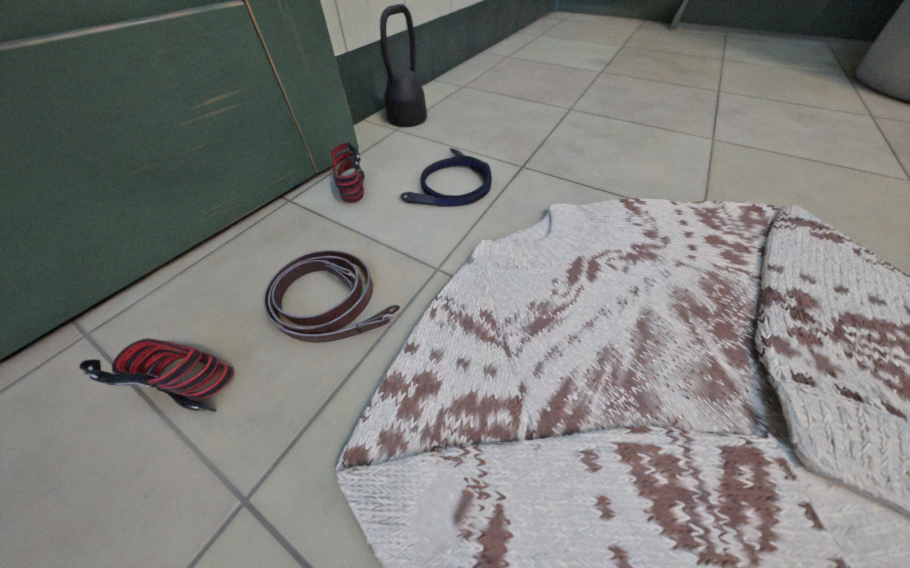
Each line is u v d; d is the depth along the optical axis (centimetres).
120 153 29.4
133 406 27.2
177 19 28.4
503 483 20.8
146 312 33.6
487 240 38.2
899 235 39.7
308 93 41.9
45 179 26.3
